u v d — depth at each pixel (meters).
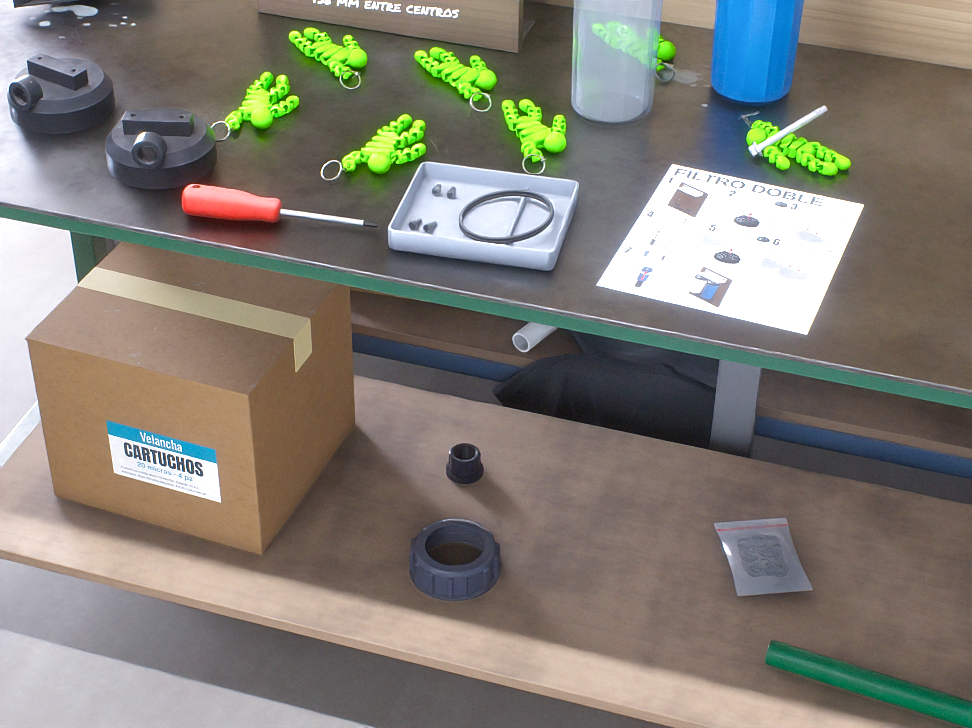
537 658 2.200
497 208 1.839
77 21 2.182
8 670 2.463
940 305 1.714
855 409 2.605
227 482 2.284
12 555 2.344
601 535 2.381
